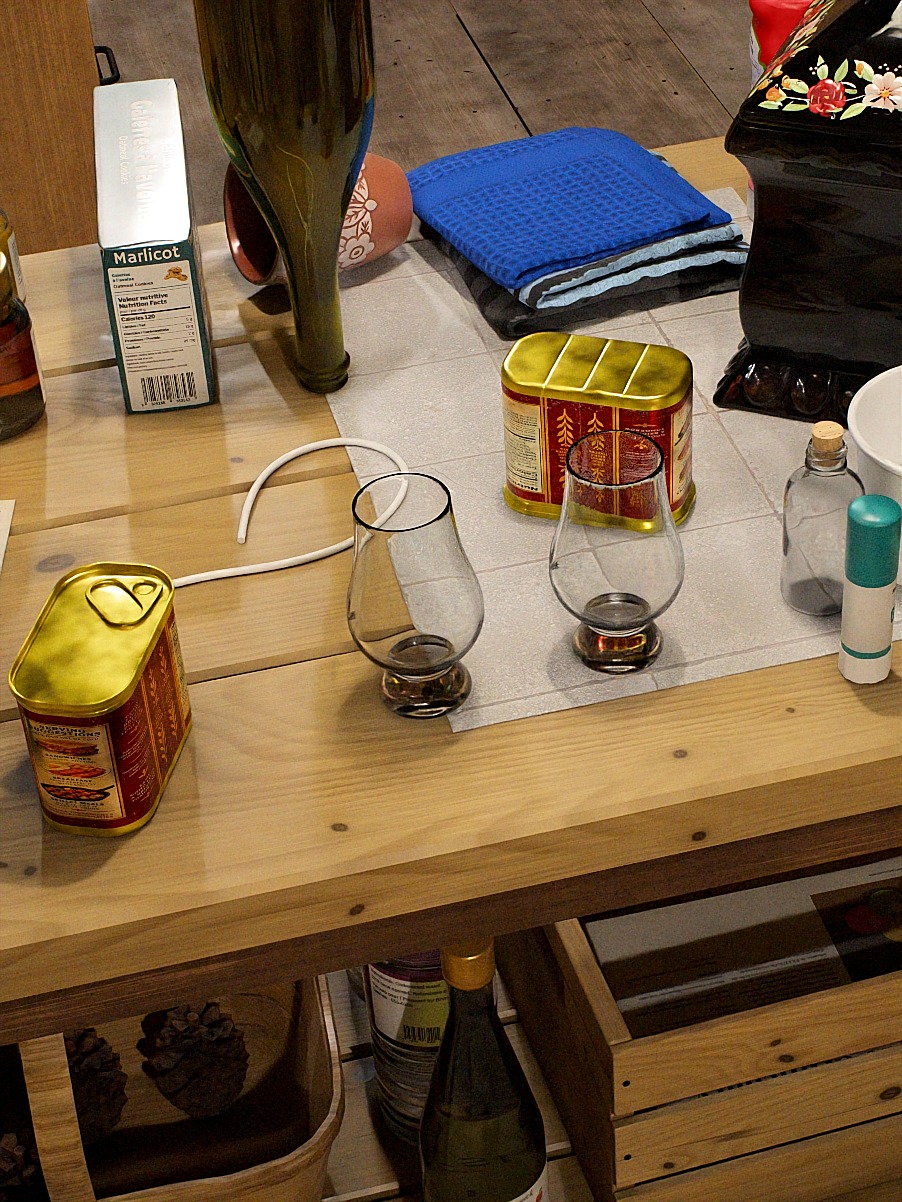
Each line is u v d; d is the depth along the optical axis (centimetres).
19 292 142.2
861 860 177.3
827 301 124.6
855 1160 152.0
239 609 118.3
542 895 115.6
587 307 138.1
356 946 114.5
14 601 119.9
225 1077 156.9
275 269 138.9
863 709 109.3
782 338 127.3
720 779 106.1
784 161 119.8
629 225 139.0
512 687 112.0
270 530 123.6
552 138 149.2
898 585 116.5
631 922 169.2
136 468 129.0
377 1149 159.2
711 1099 144.6
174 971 112.5
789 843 117.7
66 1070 136.5
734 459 126.1
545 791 106.1
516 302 137.3
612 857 106.6
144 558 122.2
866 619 108.2
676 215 139.5
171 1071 157.4
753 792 106.3
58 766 102.9
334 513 124.5
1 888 103.2
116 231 128.1
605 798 105.5
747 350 130.0
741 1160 149.4
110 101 141.1
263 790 107.3
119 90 142.3
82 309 143.2
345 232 139.6
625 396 116.6
